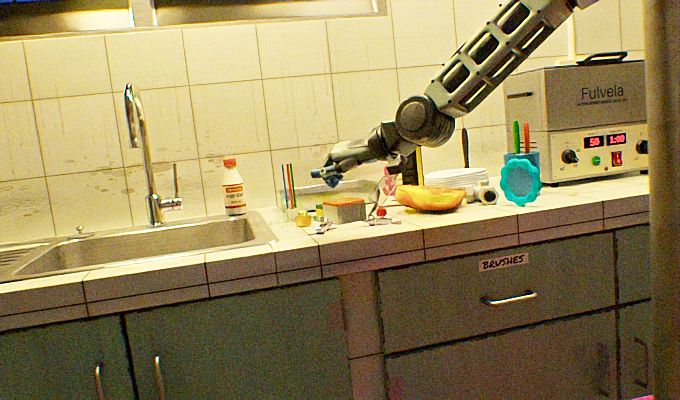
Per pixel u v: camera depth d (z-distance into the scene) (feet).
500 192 4.484
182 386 3.123
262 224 4.059
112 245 4.372
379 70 5.245
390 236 3.302
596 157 4.440
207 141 4.932
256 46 4.944
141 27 4.787
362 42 5.175
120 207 4.813
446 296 3.466
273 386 3.255
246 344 3.187
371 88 5.245
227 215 4.762
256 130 5.027
